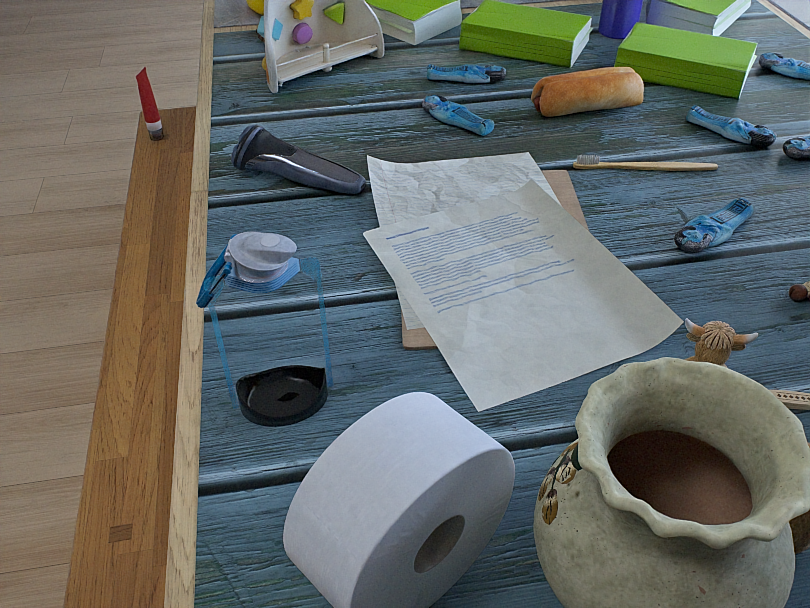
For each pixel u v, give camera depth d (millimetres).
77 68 2915
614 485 415
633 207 894
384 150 996
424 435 468
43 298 1927
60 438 1596
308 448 640
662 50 1113
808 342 726
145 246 1326
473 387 688
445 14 1258
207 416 667
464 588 547
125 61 2956
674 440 547
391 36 1266
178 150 1564
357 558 434
